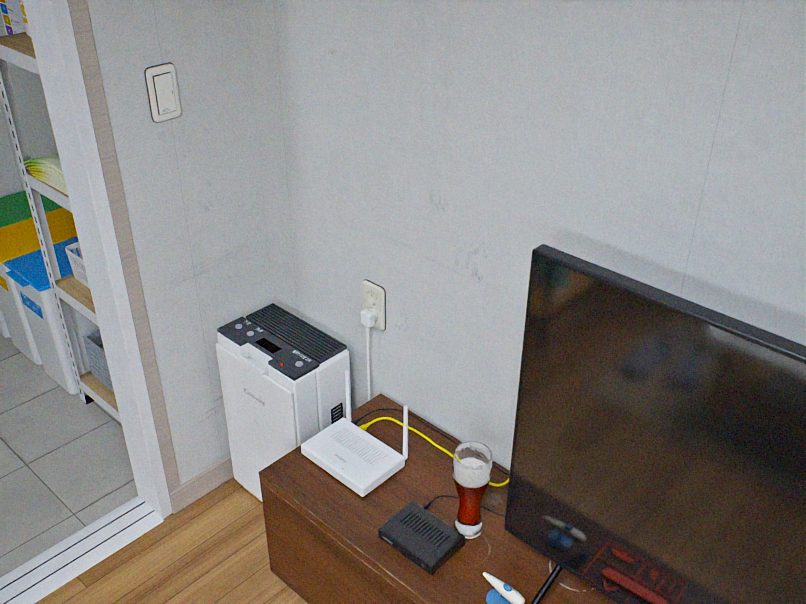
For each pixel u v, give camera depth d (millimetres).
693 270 1367
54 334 2673
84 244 1944
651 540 1376
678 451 1262
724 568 1289
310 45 1811
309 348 2083
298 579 1952
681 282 1392
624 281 1221
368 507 1781
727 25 1174
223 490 2442
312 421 2090
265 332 2142
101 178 1803
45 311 2623
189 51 1852
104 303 2002
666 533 1346
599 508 1433
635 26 1270
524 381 1439
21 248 2775
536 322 1363
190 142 1945
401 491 1822
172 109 1863
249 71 1994
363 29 1679
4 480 2474
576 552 1522
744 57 1175
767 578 1238
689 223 1338
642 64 1287
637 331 1227
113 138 1793
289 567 1962
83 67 1681
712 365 1159
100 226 1846
